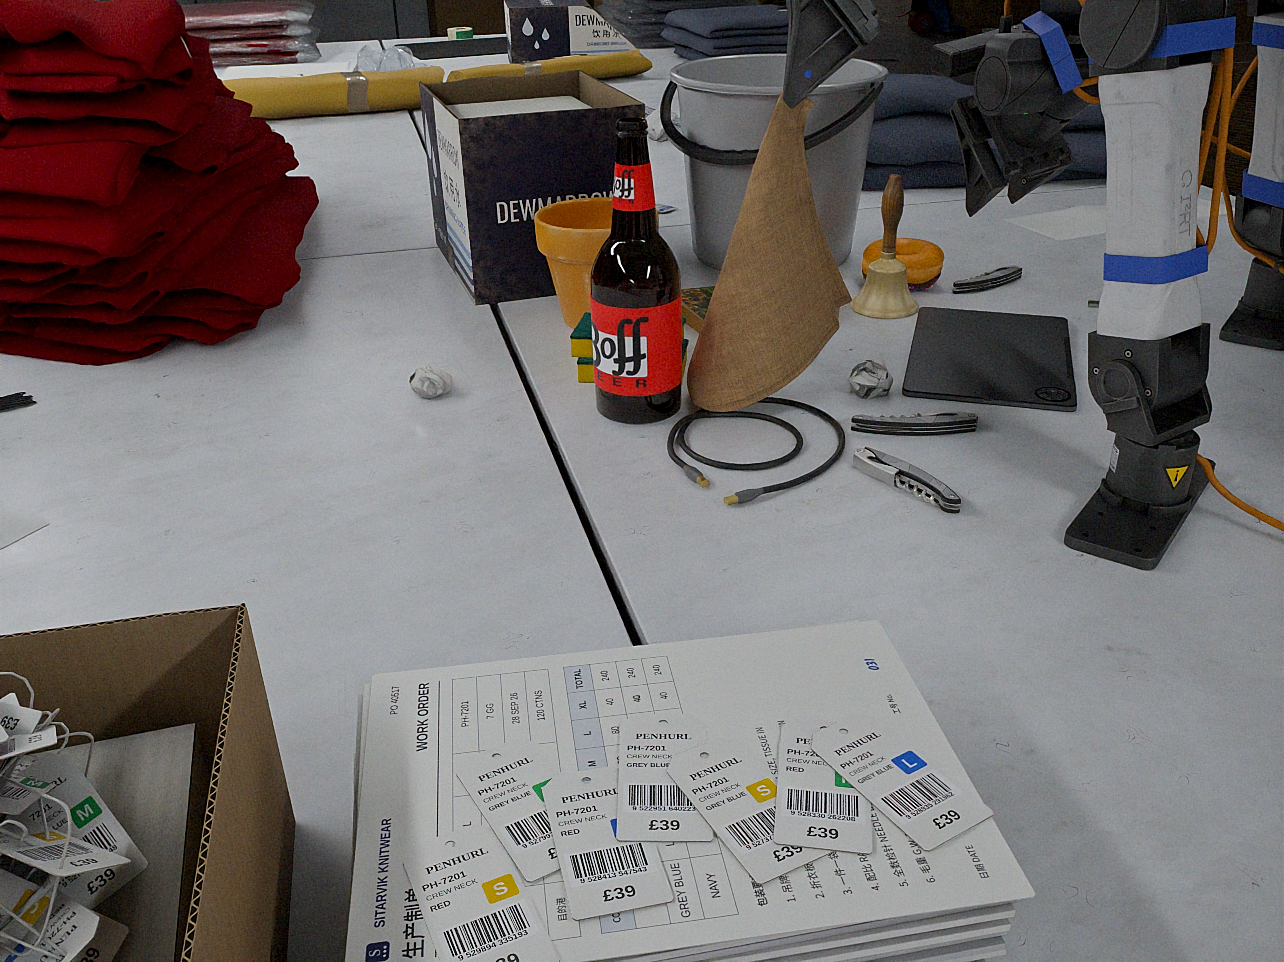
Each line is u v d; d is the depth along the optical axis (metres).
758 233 1.044
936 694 0.730
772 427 1.083
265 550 0.900
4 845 0.432
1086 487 0.969
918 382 1.152
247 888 0.481
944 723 0.705
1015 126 1.134
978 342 1.246
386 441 1.069
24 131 1.193
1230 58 0.811
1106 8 0.794
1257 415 1.089
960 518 0.926
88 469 1.028
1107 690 0.731
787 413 1.110
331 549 0.899
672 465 1.017
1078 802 0.644
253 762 0.530
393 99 2.520
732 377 1.094
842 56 0.990
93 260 1.166
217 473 1.017
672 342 1.061
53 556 0.897
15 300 1.251
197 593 0.847
